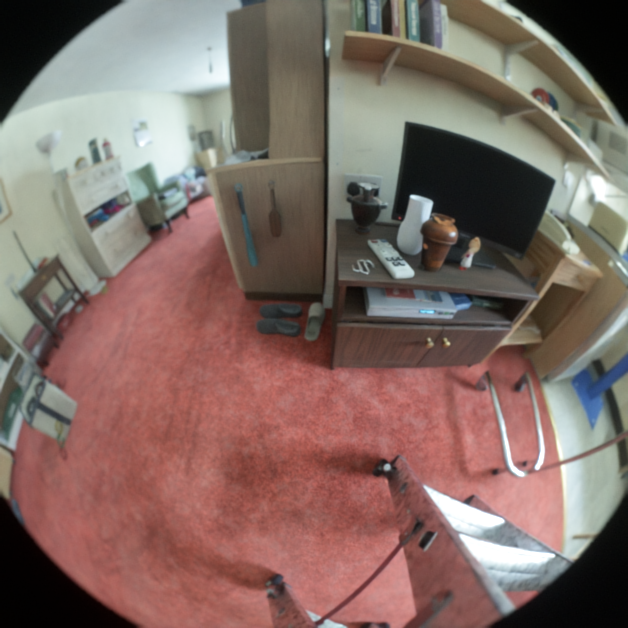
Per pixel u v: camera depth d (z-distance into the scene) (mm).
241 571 303
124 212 1574
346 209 781
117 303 1282
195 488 529
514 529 148
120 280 1525
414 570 104
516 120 323
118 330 1078
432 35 145
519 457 493
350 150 602
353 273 526
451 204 522
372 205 587
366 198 572
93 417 631
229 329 1097
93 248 1311
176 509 446
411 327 638
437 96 383
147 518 374
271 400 823
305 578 302
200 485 542
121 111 1110
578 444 355
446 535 129
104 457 505
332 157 626
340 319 653
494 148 332
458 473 538
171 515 420
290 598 170
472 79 242
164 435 665
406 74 348
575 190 379
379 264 557
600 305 346
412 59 259
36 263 719
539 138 322
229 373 909
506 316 626
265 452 667
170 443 645
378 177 641
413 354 755
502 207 439
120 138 1351
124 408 715
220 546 371
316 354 985
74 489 294
